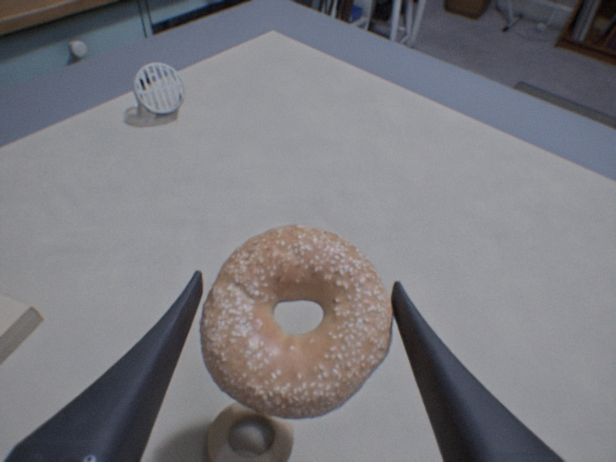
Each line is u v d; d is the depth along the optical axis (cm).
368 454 24.4
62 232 33.6
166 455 23.5
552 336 30.6
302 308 30.6
